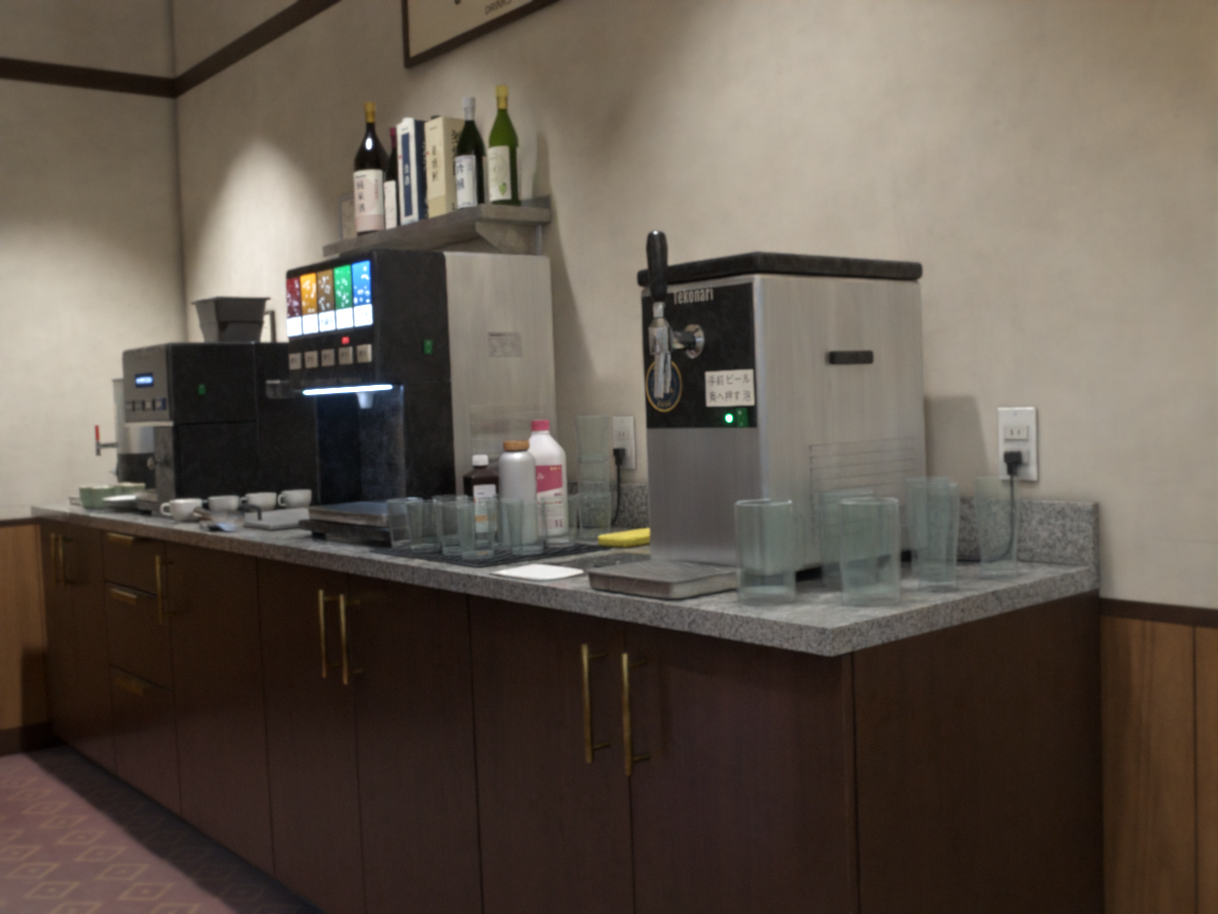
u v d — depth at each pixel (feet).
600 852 6.349
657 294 6.091
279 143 13.358
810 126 7.644
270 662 9.363
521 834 6.894
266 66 13.509
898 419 6.644
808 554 6.187
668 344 6.100
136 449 13.964
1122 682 6.265
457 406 8.711
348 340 8.585
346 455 9.633
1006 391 6.695
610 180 9.142
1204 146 5.791
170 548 10.868
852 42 7.356
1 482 14.323
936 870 5.444
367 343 8.388
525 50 9.855
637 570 6.164
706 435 6.280
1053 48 6.358
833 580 6.212
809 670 5.178
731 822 5.590
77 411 14.871
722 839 5.642
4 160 14.313
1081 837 6.235
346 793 8.517
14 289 14.399
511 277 9.000
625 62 8.938
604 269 9.253
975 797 5.630
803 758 5.231
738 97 8.099
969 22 6.732
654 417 6.557
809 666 5.177
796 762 5.263
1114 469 6.239
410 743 7.791
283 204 13.361
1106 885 6.388
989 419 6.787
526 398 9.092
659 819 5.975
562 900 6.630
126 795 12.724
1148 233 6.029
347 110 12.153
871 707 5.142
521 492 8.015
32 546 14.545
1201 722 5.957
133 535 11.546
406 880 7.939
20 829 11.747
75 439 14.858
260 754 9.615
